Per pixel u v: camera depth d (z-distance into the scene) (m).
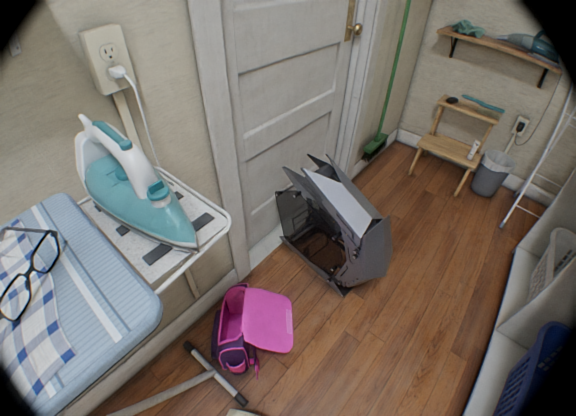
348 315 1.224
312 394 0.996
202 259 1.055
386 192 1.829
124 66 0.502
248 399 0.982
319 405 0.968
